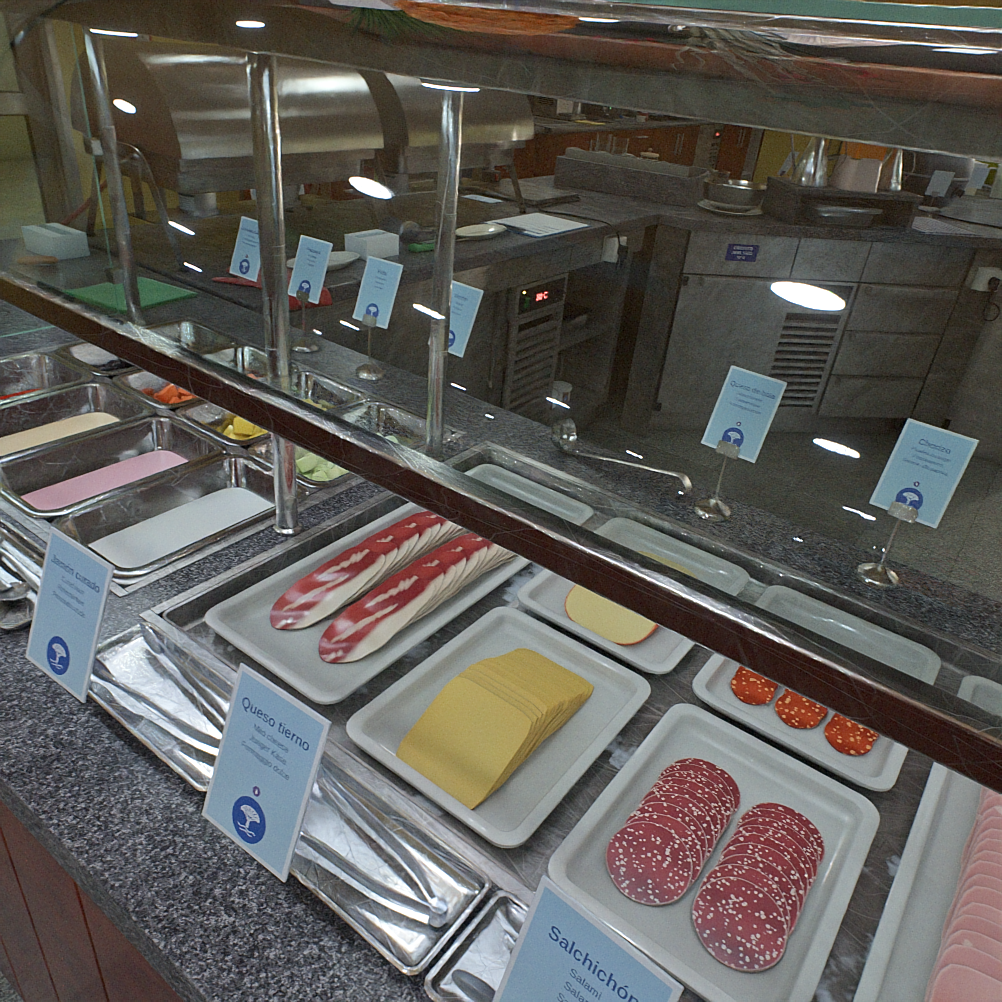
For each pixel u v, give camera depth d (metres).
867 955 0.580
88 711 0.672
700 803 0.659
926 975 0.566
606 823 0.643
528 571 0.952
